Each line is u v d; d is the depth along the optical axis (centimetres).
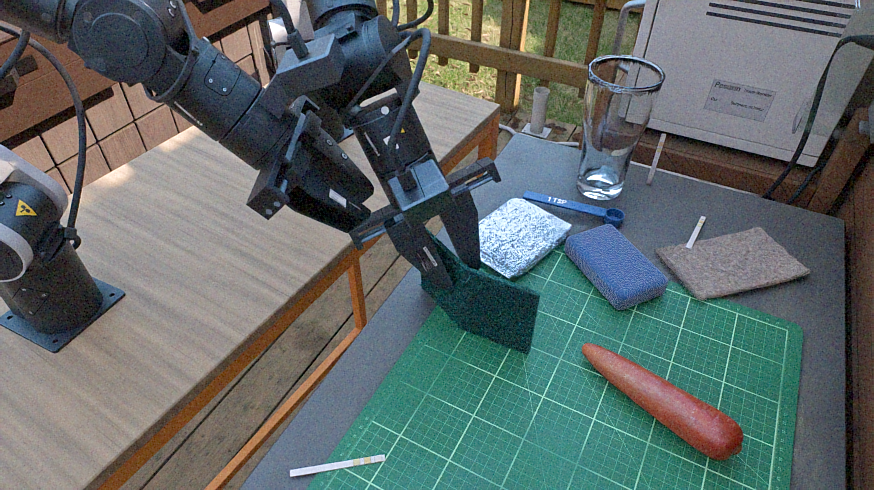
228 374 58.6
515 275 65.7
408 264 196.9
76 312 58.2
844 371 57.9
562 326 61.6
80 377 55.2
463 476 49.6
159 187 77.2
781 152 85.7
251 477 49.8
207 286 63.9
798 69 78.1
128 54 39.3
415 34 47.6
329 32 47.5
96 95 128.5
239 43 161.5
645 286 62.2
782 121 83.0
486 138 96.1
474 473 49.7
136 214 73.1
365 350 59.7
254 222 71.9
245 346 59.1
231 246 68.7
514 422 53.3
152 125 144.3
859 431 54.3
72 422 51.7
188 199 75.3
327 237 69.9
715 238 71.5
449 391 55.8
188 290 63.5
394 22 52.6
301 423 53.6
